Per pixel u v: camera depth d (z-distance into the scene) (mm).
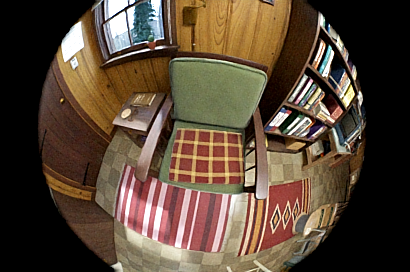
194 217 779
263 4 204
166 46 602
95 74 647
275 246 417
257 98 586
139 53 597
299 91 463
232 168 649
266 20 311
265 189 425
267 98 733
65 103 311
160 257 414
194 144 735
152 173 574
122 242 402
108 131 1099
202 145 733
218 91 594
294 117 643
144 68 801
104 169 927
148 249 460
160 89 1023
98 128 889
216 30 483
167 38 546
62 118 294
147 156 509
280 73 521
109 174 909
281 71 505
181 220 751
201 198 894
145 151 523
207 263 413
